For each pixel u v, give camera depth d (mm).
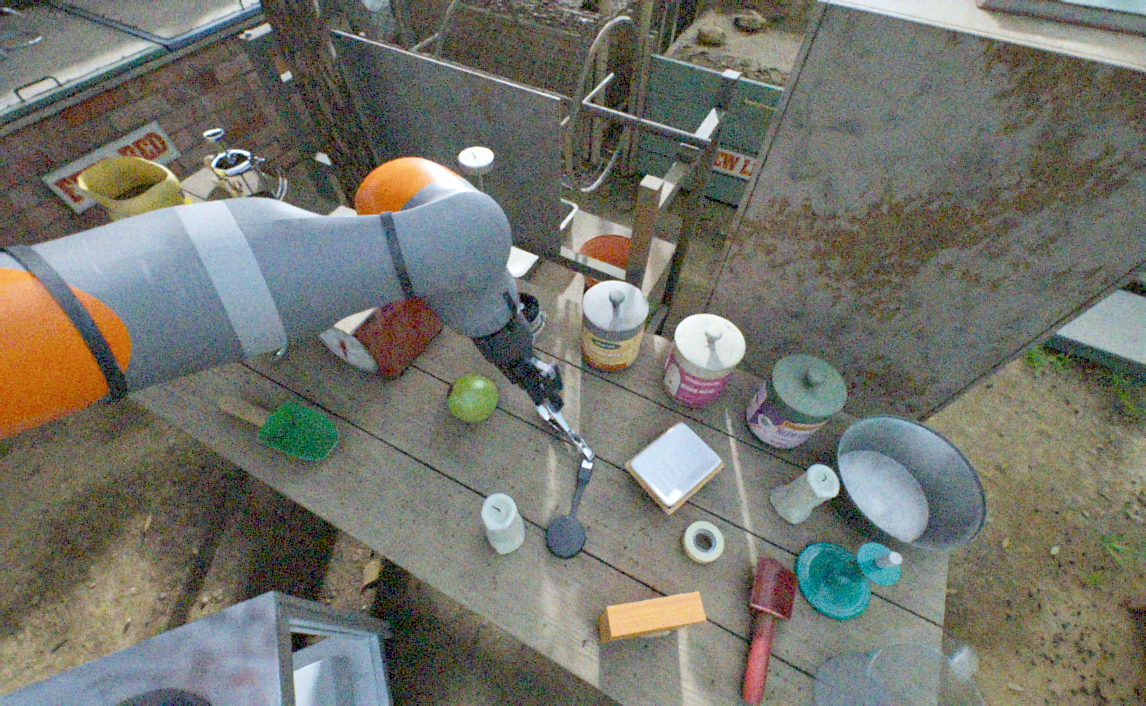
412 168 478
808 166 678
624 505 709
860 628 628
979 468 1627
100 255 317
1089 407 1781
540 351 864
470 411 724
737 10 2295
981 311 720
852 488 734
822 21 549
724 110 1104
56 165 1663
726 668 598
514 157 921
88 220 1799
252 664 716
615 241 1414
